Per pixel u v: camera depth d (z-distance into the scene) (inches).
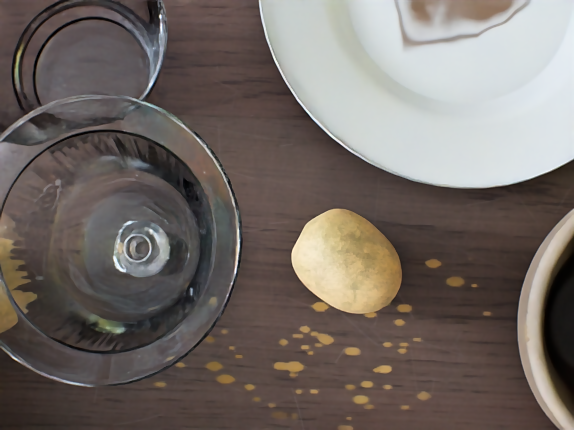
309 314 18.73
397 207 18.85
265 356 18.68
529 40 18.75
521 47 18.74
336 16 18.65
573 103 18.33
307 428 18.59
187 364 18.68
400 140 18.26
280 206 18.86
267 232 18.83
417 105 18.54
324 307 18.71
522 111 18.41
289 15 18.41
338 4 18.74
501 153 18.23
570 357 18.40
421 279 18.76
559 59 18.67
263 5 18.34
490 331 18.69
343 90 18.36
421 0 18.77
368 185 18.88
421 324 18.70
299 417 18.60
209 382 18.65
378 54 18.75
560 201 18.84
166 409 18.62
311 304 18.74
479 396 18.61
